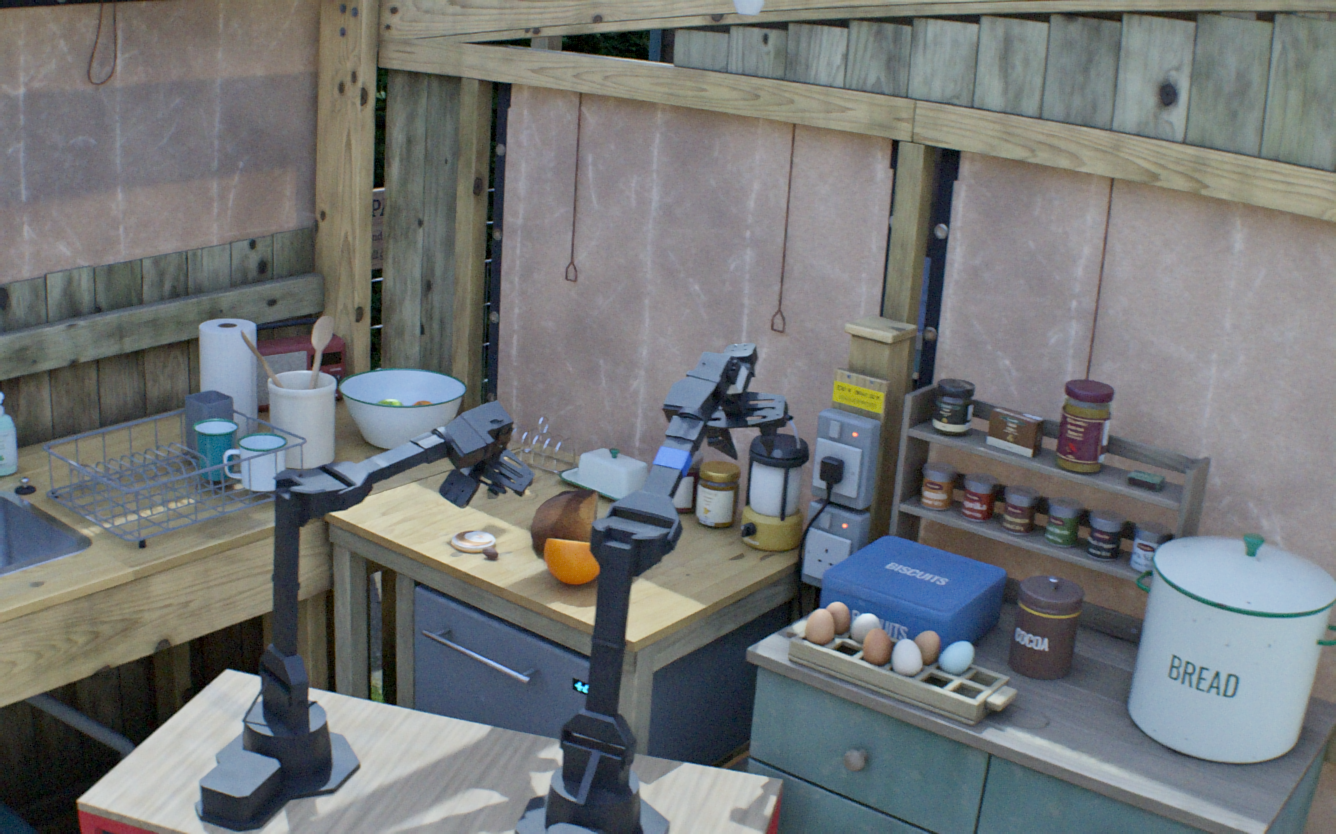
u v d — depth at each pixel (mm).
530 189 3069
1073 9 2219
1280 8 2010
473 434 2227
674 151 2823
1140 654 2072
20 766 3033
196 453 2666
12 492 2652
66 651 2306
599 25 2807
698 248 2833
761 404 2261
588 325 3044
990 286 2467
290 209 3349
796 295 2717
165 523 2573
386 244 3342
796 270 2707
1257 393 2208
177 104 3031
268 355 3159
